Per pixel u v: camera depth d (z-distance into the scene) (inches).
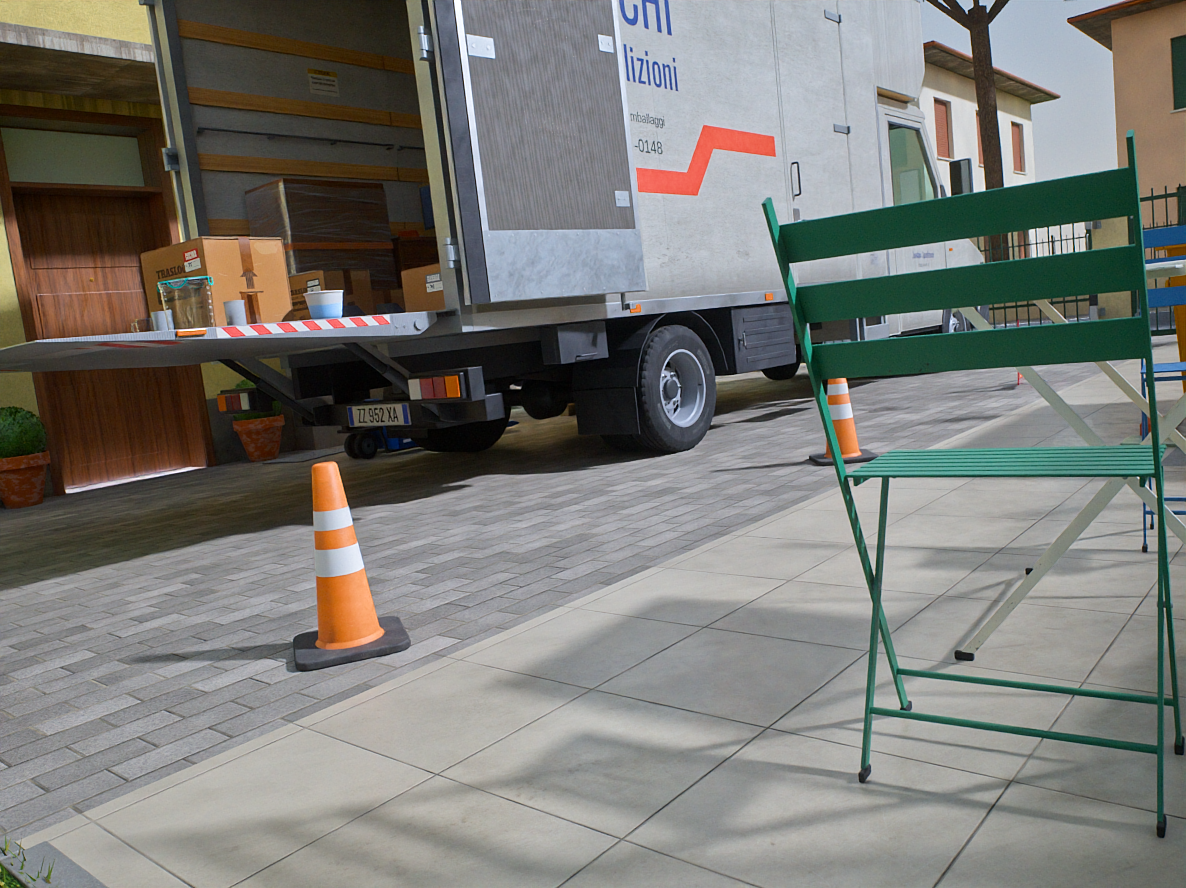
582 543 124.49
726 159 211.33
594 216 167.16
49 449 251.41
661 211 192.81
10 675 93.80
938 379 303.81
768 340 227.00
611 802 55.30
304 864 52.17
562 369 205.24
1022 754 55.42
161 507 206.13
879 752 57.70
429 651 86.88
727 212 211.54
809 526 119.61
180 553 149.34
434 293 156.92
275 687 81.72
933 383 292.13
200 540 159.15
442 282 153.37
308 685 81.30
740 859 47.99
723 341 217.29
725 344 217.07
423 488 190.52
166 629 104.70
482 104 150.09
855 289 47.14
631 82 185.52
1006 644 72.76
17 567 152.98
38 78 237.48
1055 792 50.87
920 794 52.28
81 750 72.22
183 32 201.50
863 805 51.82
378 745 67.12
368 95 238.46
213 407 286.70
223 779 64.29
